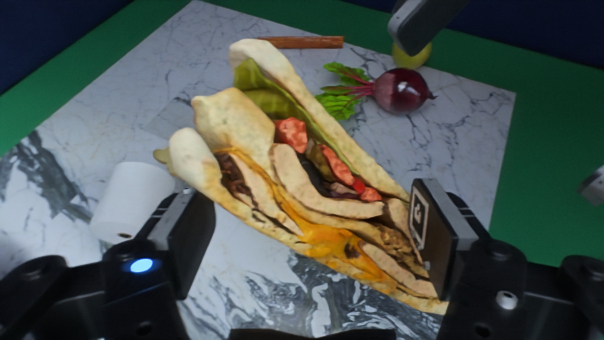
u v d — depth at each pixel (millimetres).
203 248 115
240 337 63
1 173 503
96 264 86
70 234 448
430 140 536
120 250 81
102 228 390
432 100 585
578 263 77
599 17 578
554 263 427
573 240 444
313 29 705
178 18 726
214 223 128
